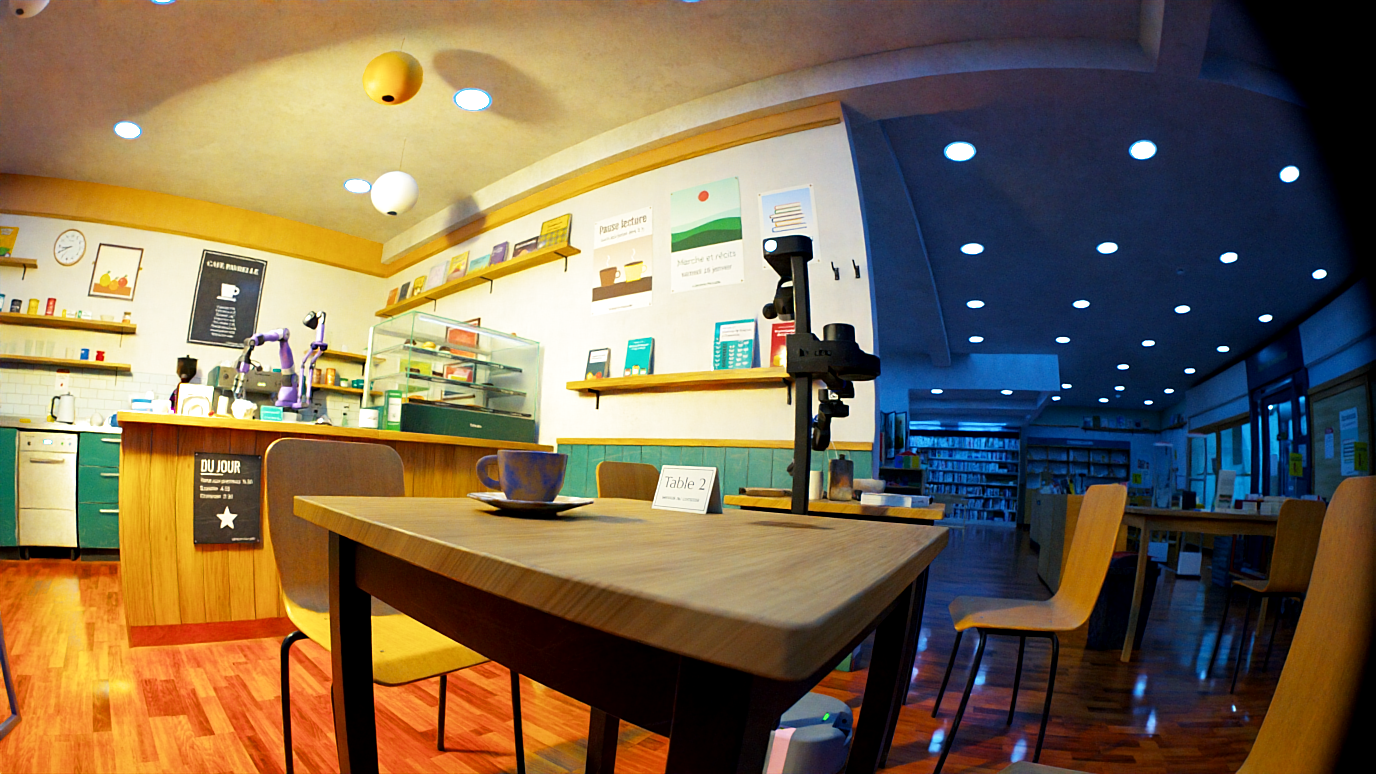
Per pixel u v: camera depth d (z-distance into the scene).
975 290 4.197
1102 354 4.706
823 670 0.368
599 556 0.346
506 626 0.400
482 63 2.252
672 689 0.289
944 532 0.569
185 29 1.548
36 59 1.207
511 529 0.467
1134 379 5.188
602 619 0.262
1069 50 0.983
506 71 2.326
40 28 1.019
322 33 1.868
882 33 1.559
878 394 2.036
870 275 2.004
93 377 2.961
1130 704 1.025
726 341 2.411
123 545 1.577
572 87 2.458
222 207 3.594
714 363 2.435
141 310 3.212
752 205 2.338
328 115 2.615
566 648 0.353
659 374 2.589
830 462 1.461
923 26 1.404
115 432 2.716
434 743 1.388
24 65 1.189
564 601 0.282
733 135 2.387
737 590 0.252
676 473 0.819
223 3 1.465
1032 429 9.100
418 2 1.749
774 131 2.205
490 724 1.548
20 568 2.074
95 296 2.886
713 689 0.256
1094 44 0.864
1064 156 1.772
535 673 0.374
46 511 2.363
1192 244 1.632
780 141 2.205
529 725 1.561
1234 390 2.726
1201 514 1.101
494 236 3.712
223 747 1.128
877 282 4.665
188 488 1.784
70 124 1.902
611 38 2.023
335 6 1.690
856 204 1.967
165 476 1.711
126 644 1.596
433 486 2.661
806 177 2.128
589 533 0.469
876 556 0.364
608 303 2.959
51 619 1.571
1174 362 3.829
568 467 3.116
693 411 2.578
